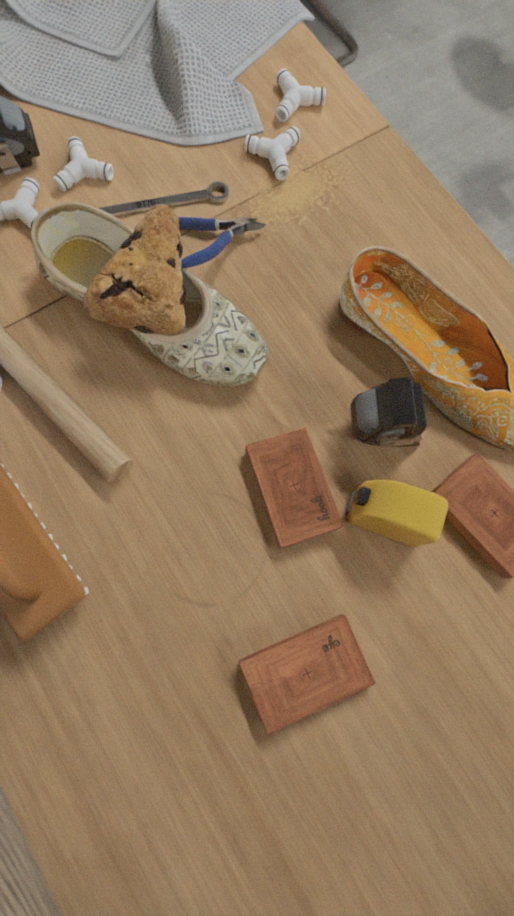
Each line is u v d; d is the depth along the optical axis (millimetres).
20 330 493
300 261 518
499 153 1667
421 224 532
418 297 490
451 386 446
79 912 378
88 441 439
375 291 493
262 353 460
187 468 463
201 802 397
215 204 533
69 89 563
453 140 1677
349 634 412
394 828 395
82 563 440
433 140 1675
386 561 446
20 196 510
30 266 511
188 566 441
